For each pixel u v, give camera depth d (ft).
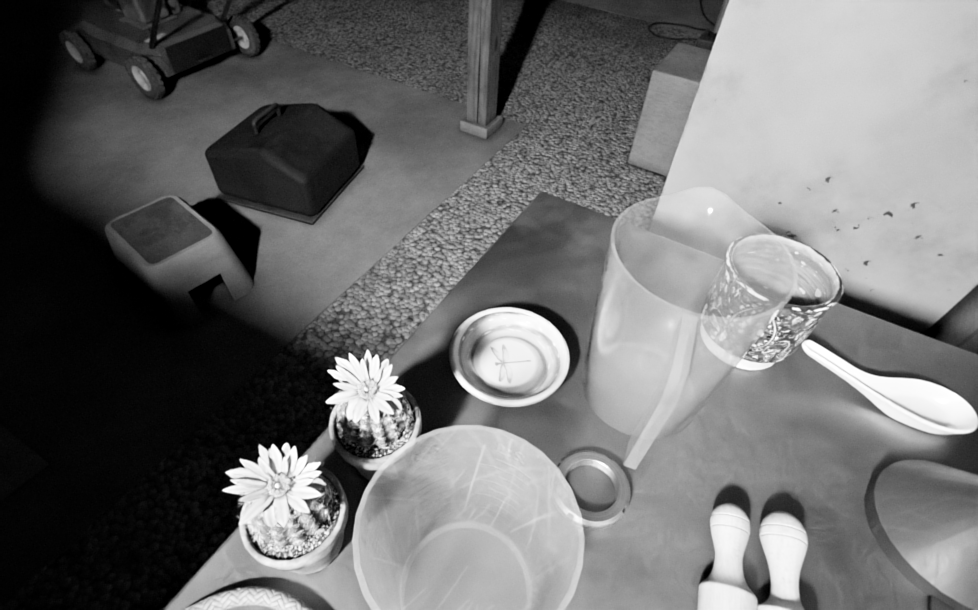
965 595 1.048
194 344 5.020
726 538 1.082
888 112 2.235
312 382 4.788
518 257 1.733
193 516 3.959
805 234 2.742
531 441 1.294
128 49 7.922
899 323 2.780
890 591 1.095
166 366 4.842
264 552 0.948
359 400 1.013
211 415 4.528
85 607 3.547
